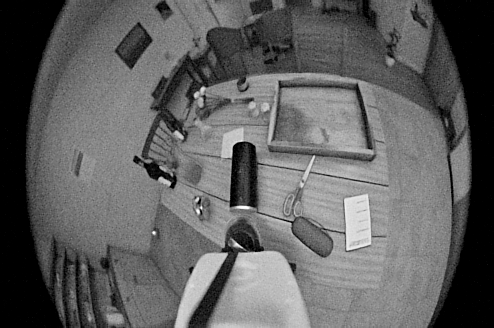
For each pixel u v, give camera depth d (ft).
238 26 10.076
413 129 2.080
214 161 2.125
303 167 1.524
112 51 2.467
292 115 1.769
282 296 0.231
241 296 0.237
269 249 1.379
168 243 5.166
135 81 4.092
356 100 1.404
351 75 4.092
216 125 2.412
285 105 1.872
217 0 6.908
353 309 1.840
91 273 1.676
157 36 4.353
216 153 2.163
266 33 4.624
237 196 1.390
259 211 1.575
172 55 5.569
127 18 2.423
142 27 3.360
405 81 2.486
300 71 2.986
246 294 0.243
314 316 2.312
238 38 5.294
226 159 2.035
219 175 1.992
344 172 1.284
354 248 0.965
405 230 1.664
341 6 5.841
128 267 3.293
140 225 5.181
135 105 4.402
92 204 2.640
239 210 1.475
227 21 8.704
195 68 6.211
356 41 4.489
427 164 1.407
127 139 4.309
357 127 1.308
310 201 1.368
